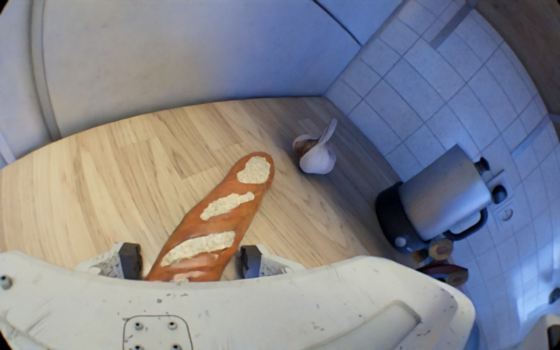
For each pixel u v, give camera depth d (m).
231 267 0.120
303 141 0.215
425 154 0.377
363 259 0.090
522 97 0.160
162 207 0.117
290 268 0.090
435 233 0.196
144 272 0.086
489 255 0.297
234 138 0.198
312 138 0.210
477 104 0.255
